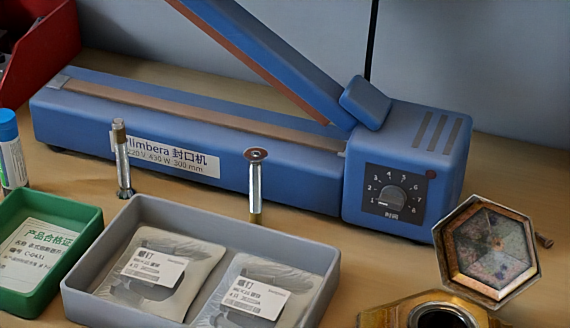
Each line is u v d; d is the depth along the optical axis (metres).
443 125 0.836
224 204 0.907
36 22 1.104
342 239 0.869
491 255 0.759
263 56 0.829
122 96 0.938
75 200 0.862
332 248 0.801
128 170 0.899
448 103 1.012
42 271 0.821
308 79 0.831
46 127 0.950
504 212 0.741
